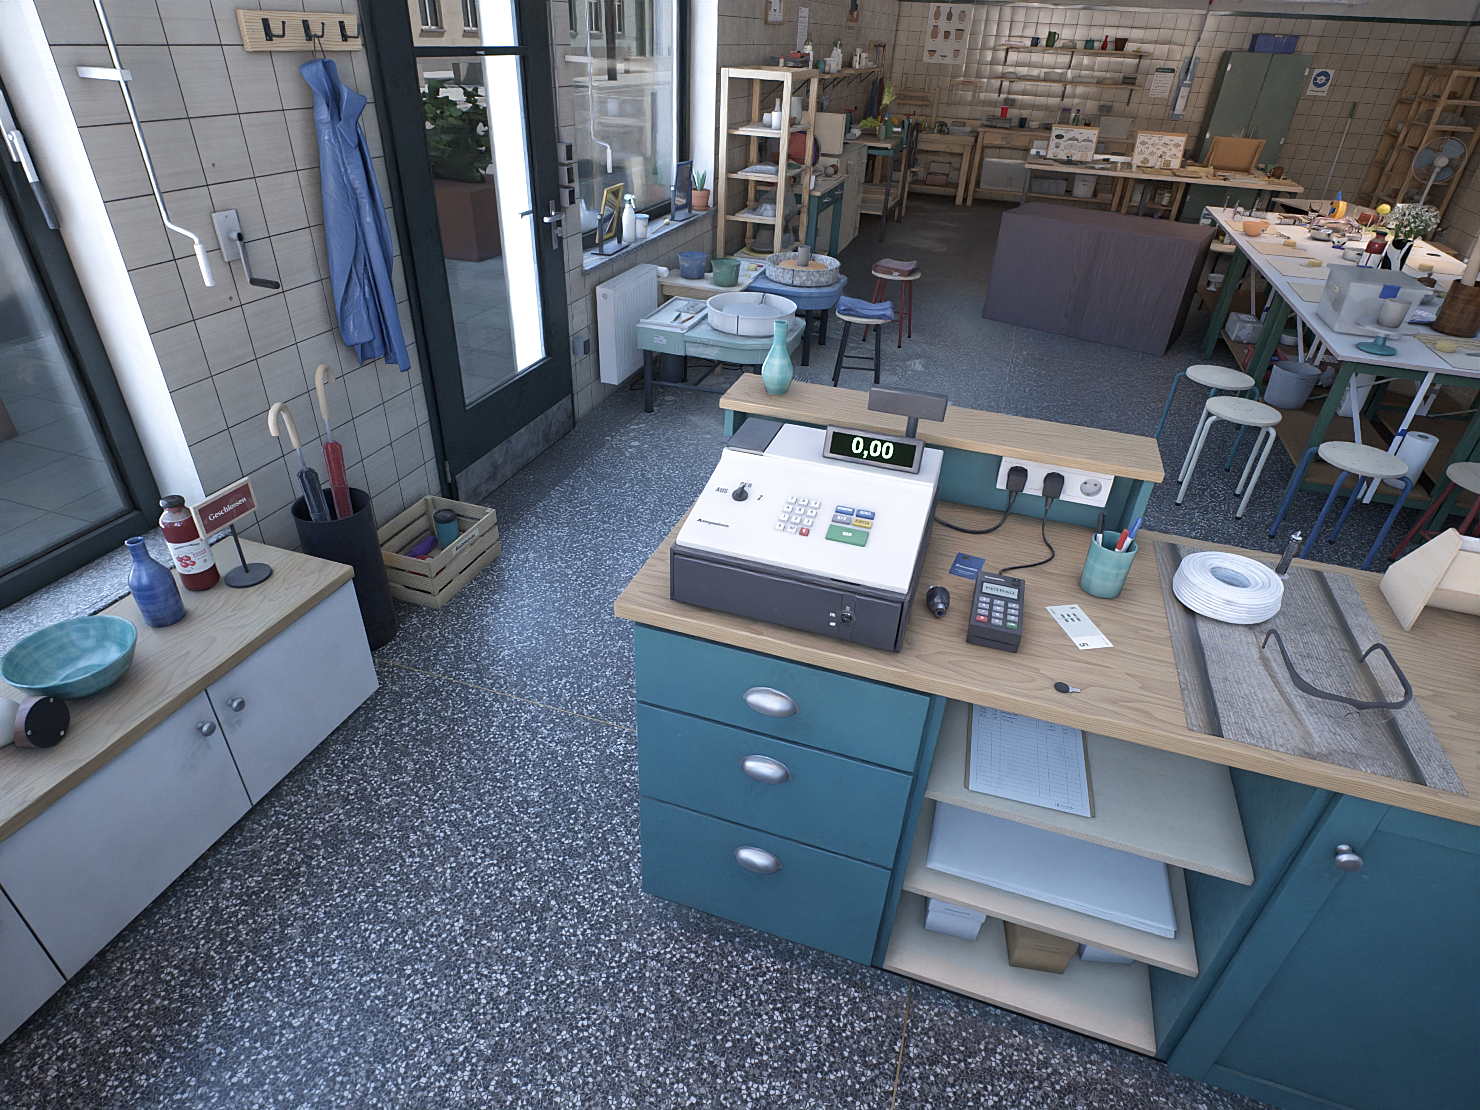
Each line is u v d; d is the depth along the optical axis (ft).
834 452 4.878
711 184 17.872
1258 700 4.193
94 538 7.141
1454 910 4.053
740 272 17.014
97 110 5.962
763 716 4.826
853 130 26.838
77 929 5.535
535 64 10.723
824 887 5.436
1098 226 18.200
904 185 29.786
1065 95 33.165
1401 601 4.877
